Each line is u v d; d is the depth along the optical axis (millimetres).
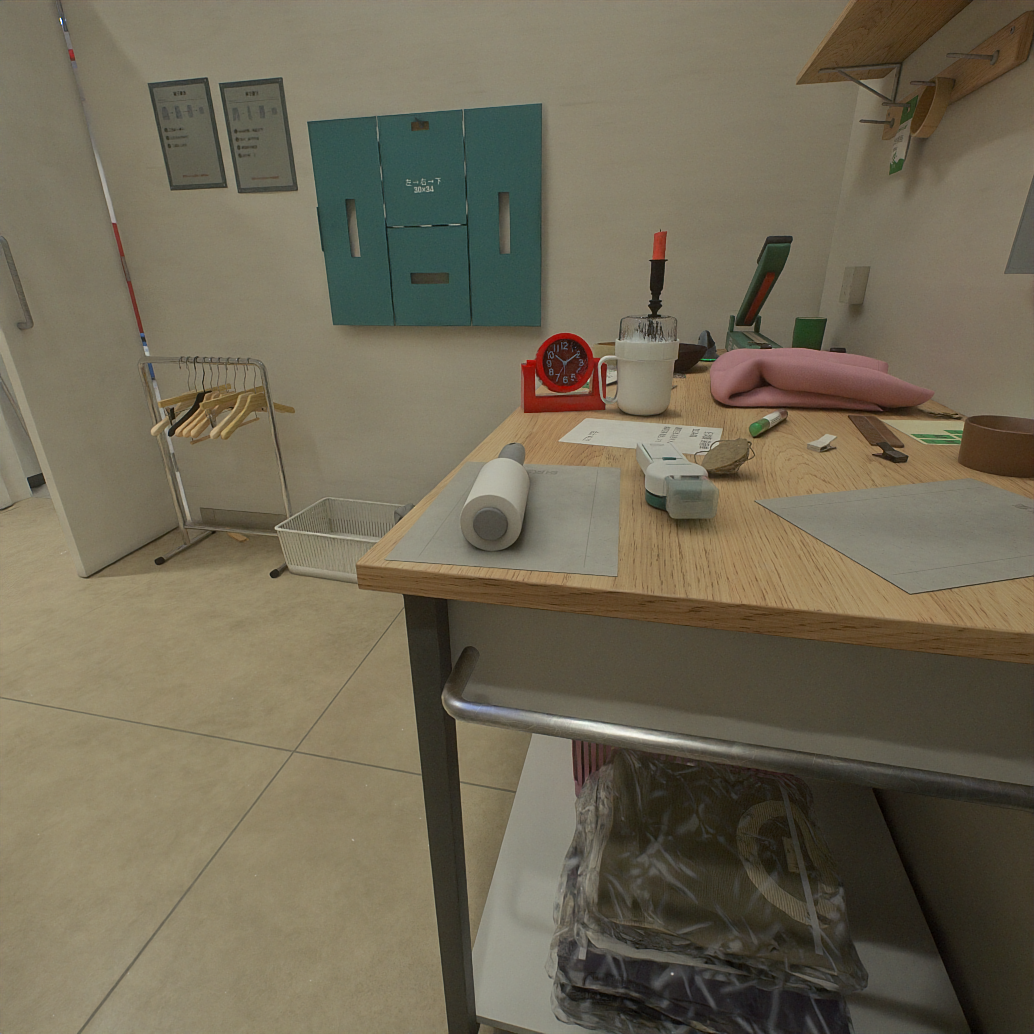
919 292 1111
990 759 465
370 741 1409
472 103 1788
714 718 510
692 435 820
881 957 835
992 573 438
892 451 705
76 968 952
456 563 466
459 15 1710
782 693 485
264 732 1441
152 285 2273
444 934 669
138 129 2052
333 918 1022
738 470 675
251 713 1505
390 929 1003
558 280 1927
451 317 2019
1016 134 837
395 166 1875
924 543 488
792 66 1582
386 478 2365
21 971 949
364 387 2233
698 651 488
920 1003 782
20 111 1853
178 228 2159
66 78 1992
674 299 1869
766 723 500
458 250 1929
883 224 1320
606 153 1758
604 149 1756
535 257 1883
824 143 1630
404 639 1802
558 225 1864
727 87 1631
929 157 1112
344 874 1097
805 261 1748
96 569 2226
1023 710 443
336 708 1518
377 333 2139
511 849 1000
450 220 1899
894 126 1245
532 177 1798
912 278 1147
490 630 529
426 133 1818
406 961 956
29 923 1020
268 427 2400
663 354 881
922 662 447
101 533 2237
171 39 1914
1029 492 597
